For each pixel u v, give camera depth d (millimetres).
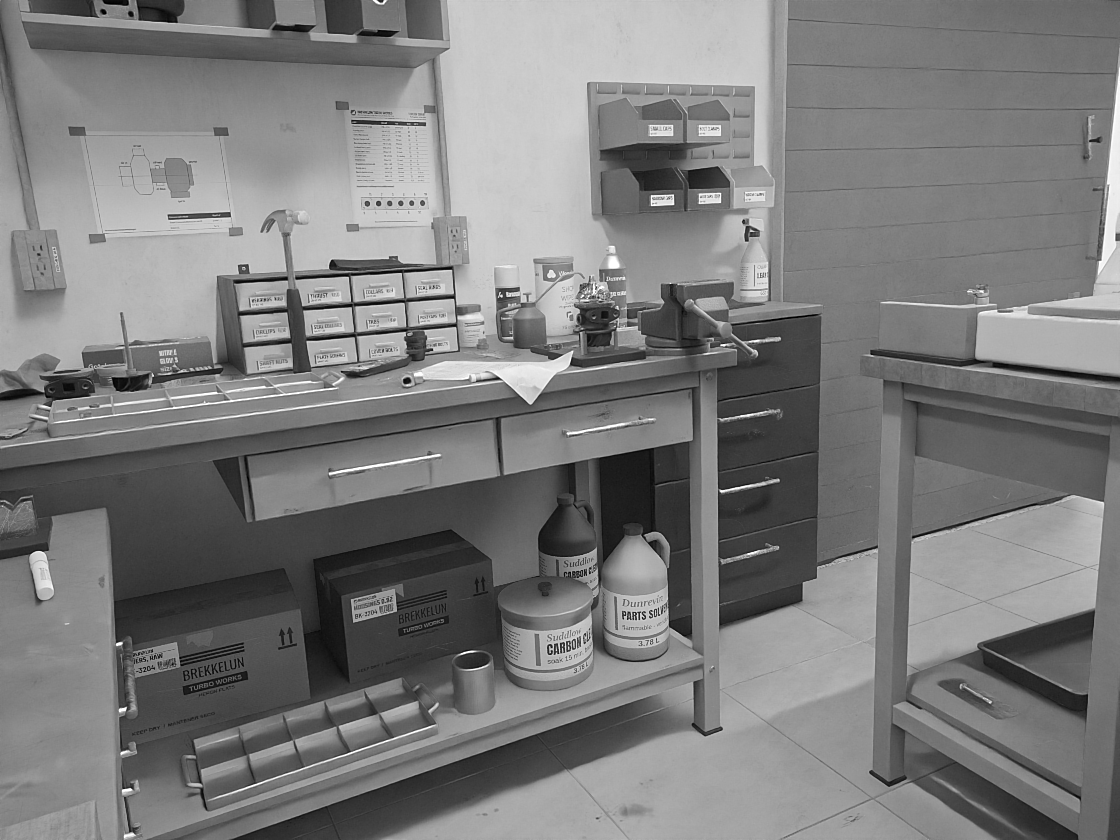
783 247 2655
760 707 2132
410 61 2033
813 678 2254
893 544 1718
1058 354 1370
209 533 2089
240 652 1806
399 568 2030
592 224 2416
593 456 1757
